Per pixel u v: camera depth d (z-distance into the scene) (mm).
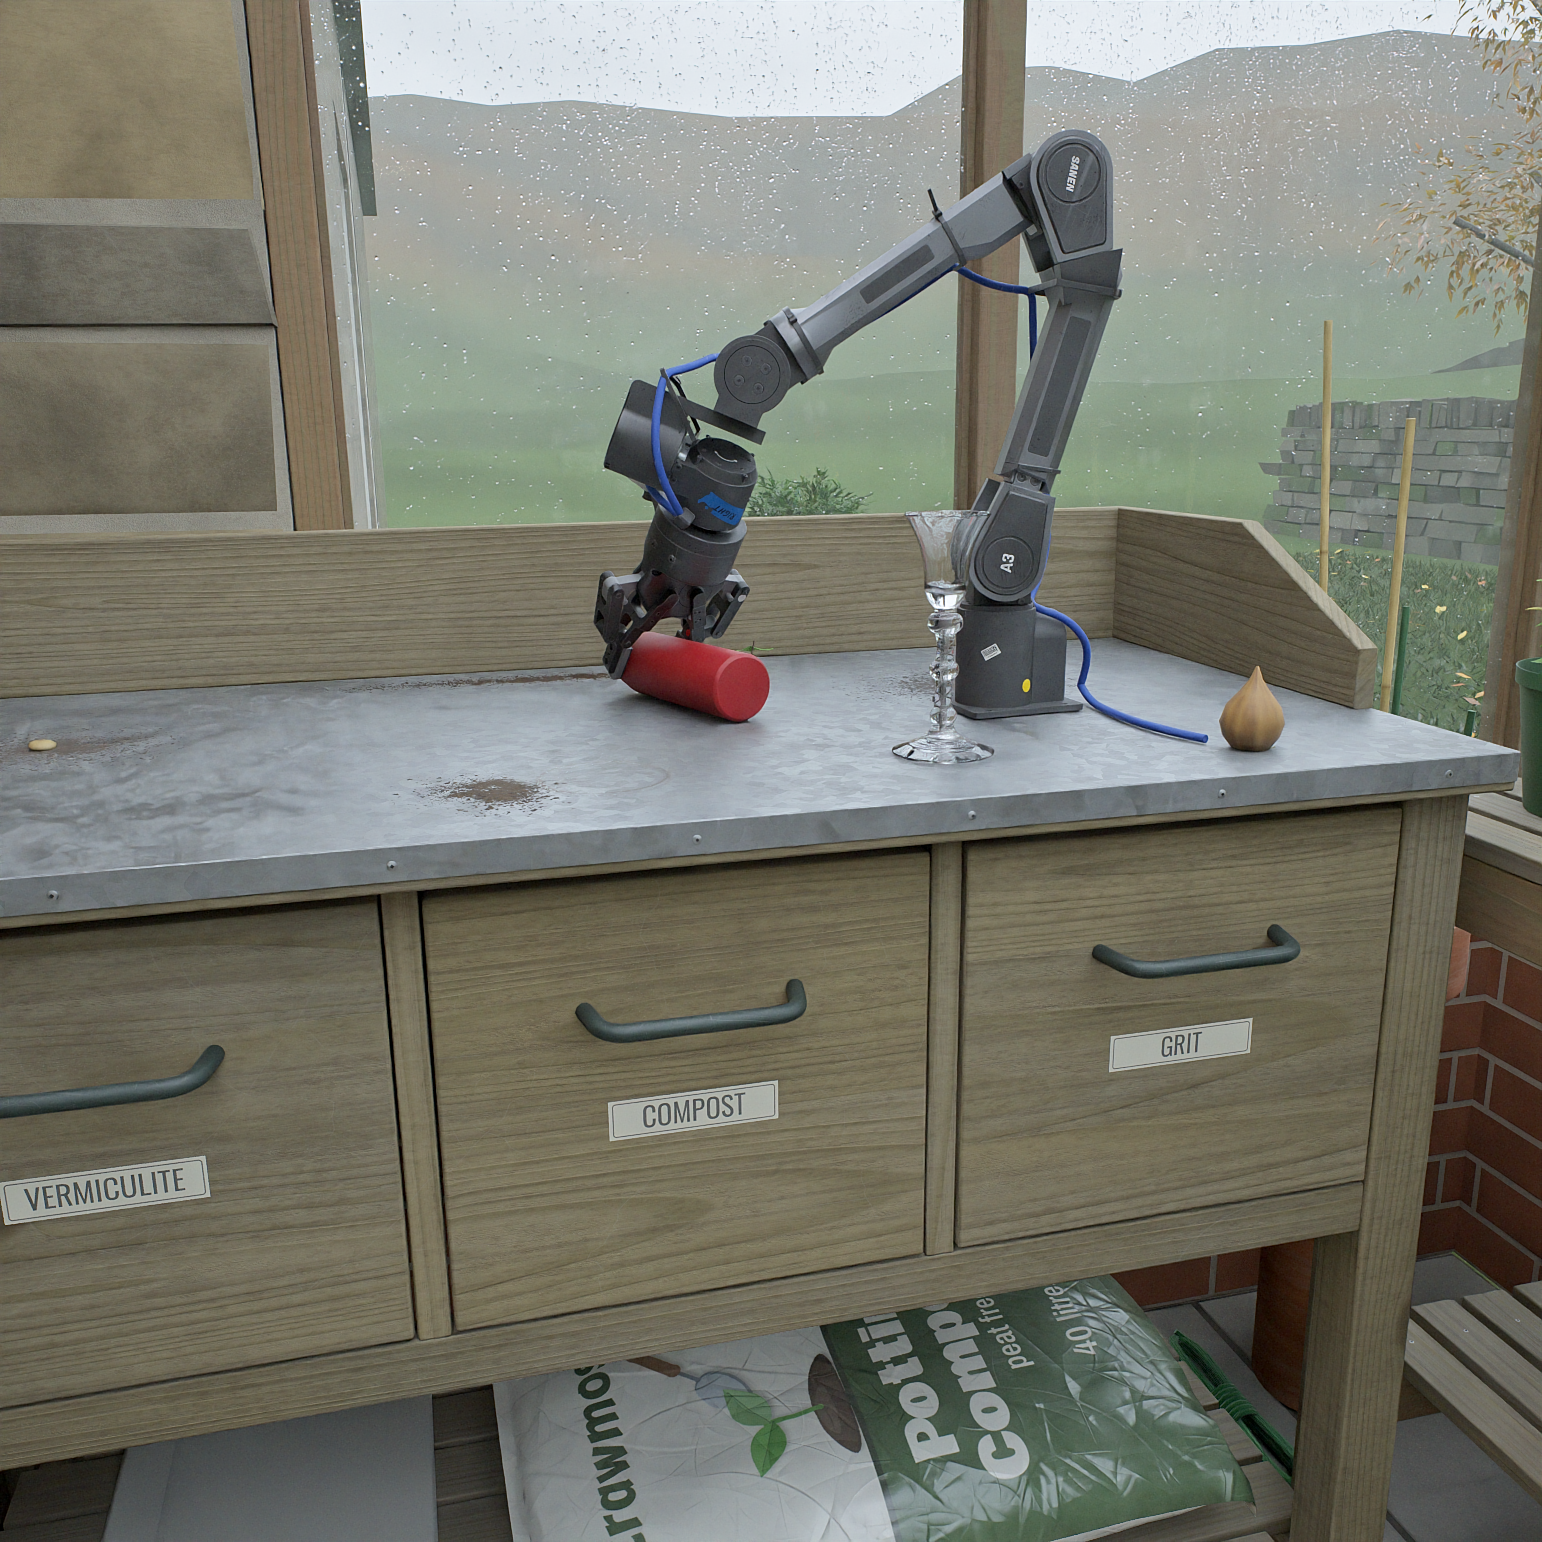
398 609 1330
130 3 1192
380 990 858
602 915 883
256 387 1288
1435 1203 1884
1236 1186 1064
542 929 875
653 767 980
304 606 1307
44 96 1191
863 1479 1212
